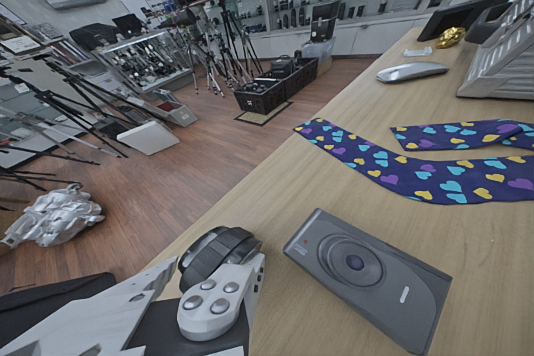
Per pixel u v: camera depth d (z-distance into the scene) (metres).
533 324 0.083
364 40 1.924
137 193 1.255
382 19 1.699
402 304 0.080
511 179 0.129
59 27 2.300
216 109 1.994
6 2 1.943
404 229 0.123
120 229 1.054
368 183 0.155
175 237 0.933
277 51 2.655
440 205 0.129
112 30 2.501
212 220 0.163
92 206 1.077
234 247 0.094
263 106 1.521
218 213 0.167
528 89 0.171
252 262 0.095
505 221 0.114
